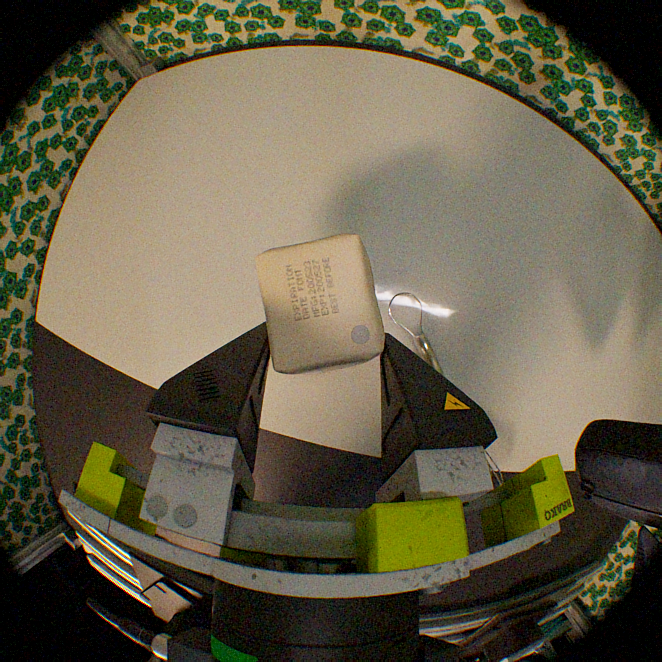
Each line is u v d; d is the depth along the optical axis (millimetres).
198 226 184
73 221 193
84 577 1284
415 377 86
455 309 177
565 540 176
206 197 183
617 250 162
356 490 186
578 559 174
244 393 69
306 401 183
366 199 177
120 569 177
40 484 190
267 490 190
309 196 179
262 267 79
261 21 136
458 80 167
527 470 65
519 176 169
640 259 158
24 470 160
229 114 180
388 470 80
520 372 175
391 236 177
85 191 191
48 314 198
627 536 141
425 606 187
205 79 180
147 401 193
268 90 178
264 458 189
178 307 186
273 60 176
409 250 177
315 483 188
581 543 174
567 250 168
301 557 52
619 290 164
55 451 208
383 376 102
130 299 189
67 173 180
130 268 188
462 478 57
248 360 83
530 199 169
